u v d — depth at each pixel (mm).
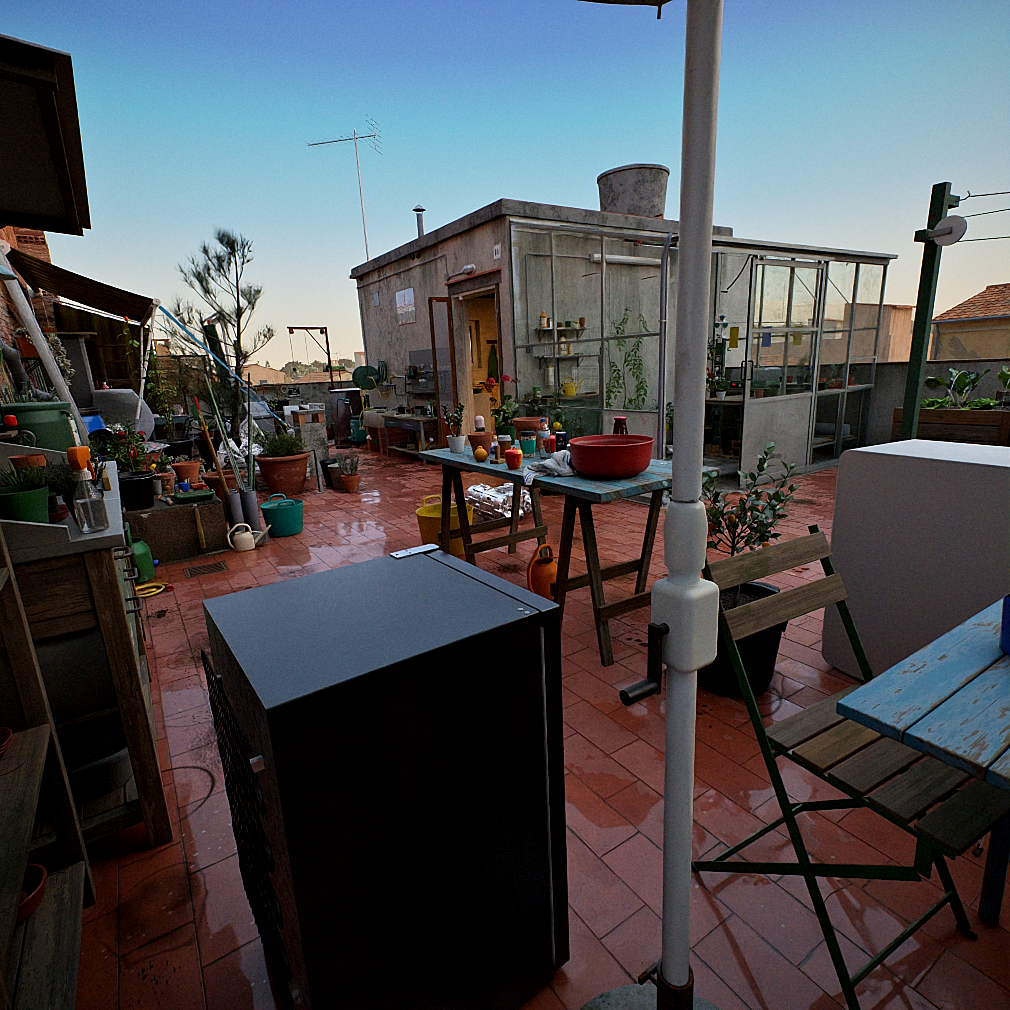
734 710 2088
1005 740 775
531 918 1133
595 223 6605
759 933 1296
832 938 1125
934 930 1293
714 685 2174
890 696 879
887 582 2077
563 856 1159
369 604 1071
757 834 1493
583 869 1470
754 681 2125
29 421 3201
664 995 859
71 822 1391
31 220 2381
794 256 5181
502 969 1108
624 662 2446
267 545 4357
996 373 5641
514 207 6004
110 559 1429
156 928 1378
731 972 1219
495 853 1045
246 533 4245
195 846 1605
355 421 9681
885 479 2029
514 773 1039
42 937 1232
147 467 4965
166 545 4060
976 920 1313
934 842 954
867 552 2125
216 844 1607
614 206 7861
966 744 770
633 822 1609
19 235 7824
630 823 1608
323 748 810
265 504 4668
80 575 1407
